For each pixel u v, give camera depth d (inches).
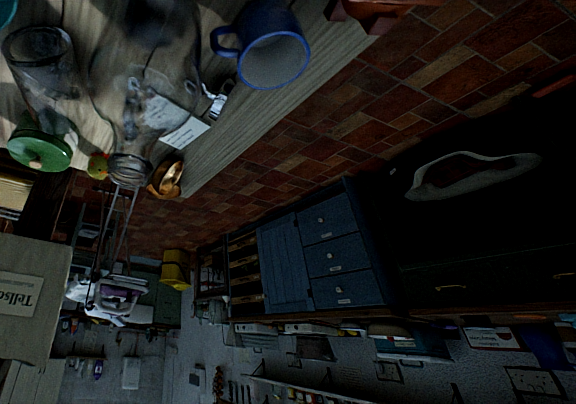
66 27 16.16
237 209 103.24
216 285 146.52
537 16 39.86
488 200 63.47
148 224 125.33
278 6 12.73
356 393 77.62
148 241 146.47
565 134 49.57
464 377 59.67
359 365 78.89
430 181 69.22
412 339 59.04
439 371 63.49
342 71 50.38
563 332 45.52
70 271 99.01
